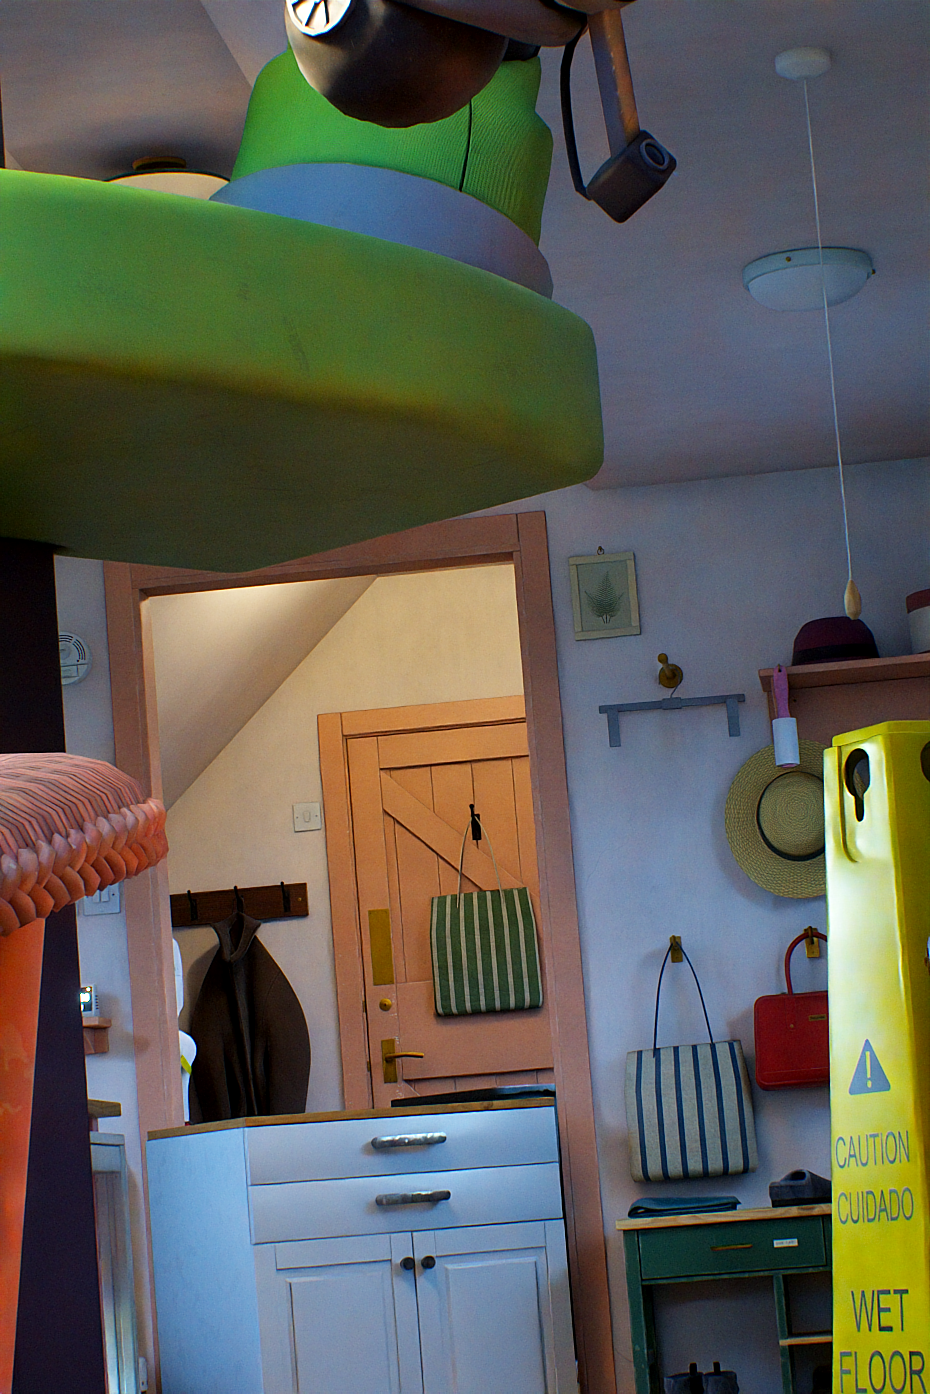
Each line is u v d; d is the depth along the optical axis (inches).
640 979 323.13
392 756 440.62
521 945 434.16
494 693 439.96
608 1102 322.11
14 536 66.53
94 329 54.34
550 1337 312.04
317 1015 437.69
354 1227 305.21
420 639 441.91
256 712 443.23
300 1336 301.48
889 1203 114.91
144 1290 325.10
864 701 323.04
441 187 62.93
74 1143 66.24
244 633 411.15
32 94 247.10
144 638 333.24
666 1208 309.63
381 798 440.17
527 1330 310.90
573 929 323.85
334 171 62.81
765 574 326.30
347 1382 302.74
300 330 57.36
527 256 64.02
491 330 61.49
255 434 59.61
